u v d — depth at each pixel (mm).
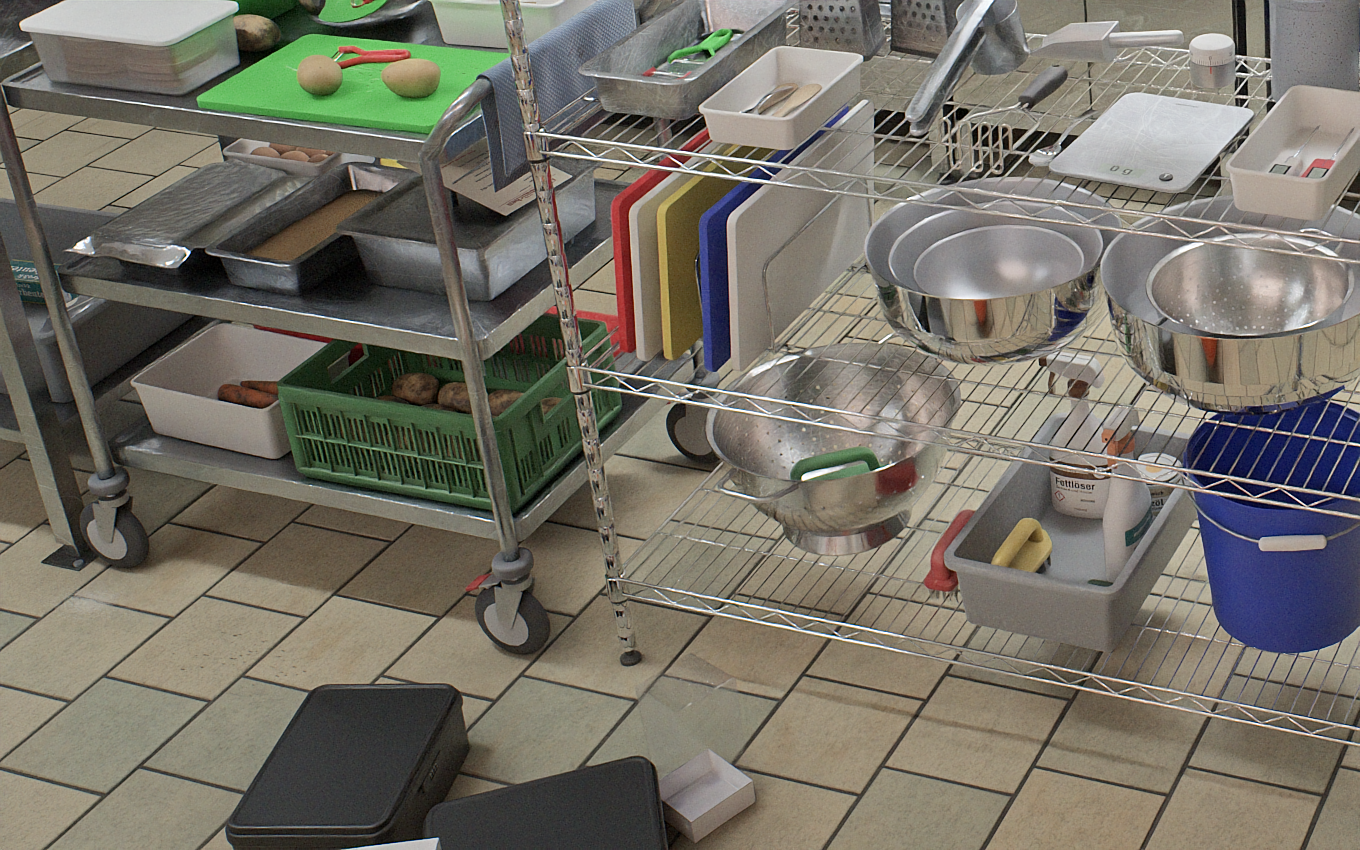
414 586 3428
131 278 3270
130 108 3080
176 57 3112
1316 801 2932
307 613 3373
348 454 3273
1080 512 3258
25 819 2973
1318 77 2825
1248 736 3054
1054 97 4476
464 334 3018
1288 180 2546
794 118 2768
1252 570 2904
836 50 3054
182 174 4836
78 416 3510
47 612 3397
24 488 3713
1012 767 3010
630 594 3178
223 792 3010
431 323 3118
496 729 3113
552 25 3194
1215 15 4274
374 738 2947
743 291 2924
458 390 3428
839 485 3059
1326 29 2798
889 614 3328
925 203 2704
